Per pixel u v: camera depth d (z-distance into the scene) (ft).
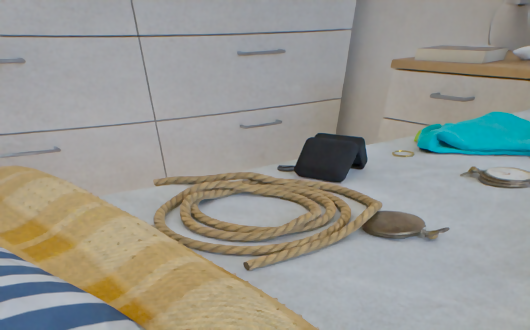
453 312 0.925
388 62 5.470
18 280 0.731
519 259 1.129
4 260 0.813
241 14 4.515
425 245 1.196
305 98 5.538
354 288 1.005
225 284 0.746
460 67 3.652
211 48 4.543
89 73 4.085
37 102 4.002
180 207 1.315
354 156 1.599
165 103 4.608
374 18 5.360
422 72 3.898
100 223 0.985
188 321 0.702
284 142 5.771
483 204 1.435
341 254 1.150
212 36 4.482
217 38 4.520
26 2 3.584
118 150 4.631
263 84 5.099
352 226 1.204
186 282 0.760
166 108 4.644
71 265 0.923
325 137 1.657
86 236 0.976
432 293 0.986
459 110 3.815
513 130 2.092
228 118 5.106
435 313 0.923
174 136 4.874
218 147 5.262
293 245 1.145
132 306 0.780
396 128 4.311
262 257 1.080
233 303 0.703
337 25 5.185
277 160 5.890
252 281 1.032
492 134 1.997
